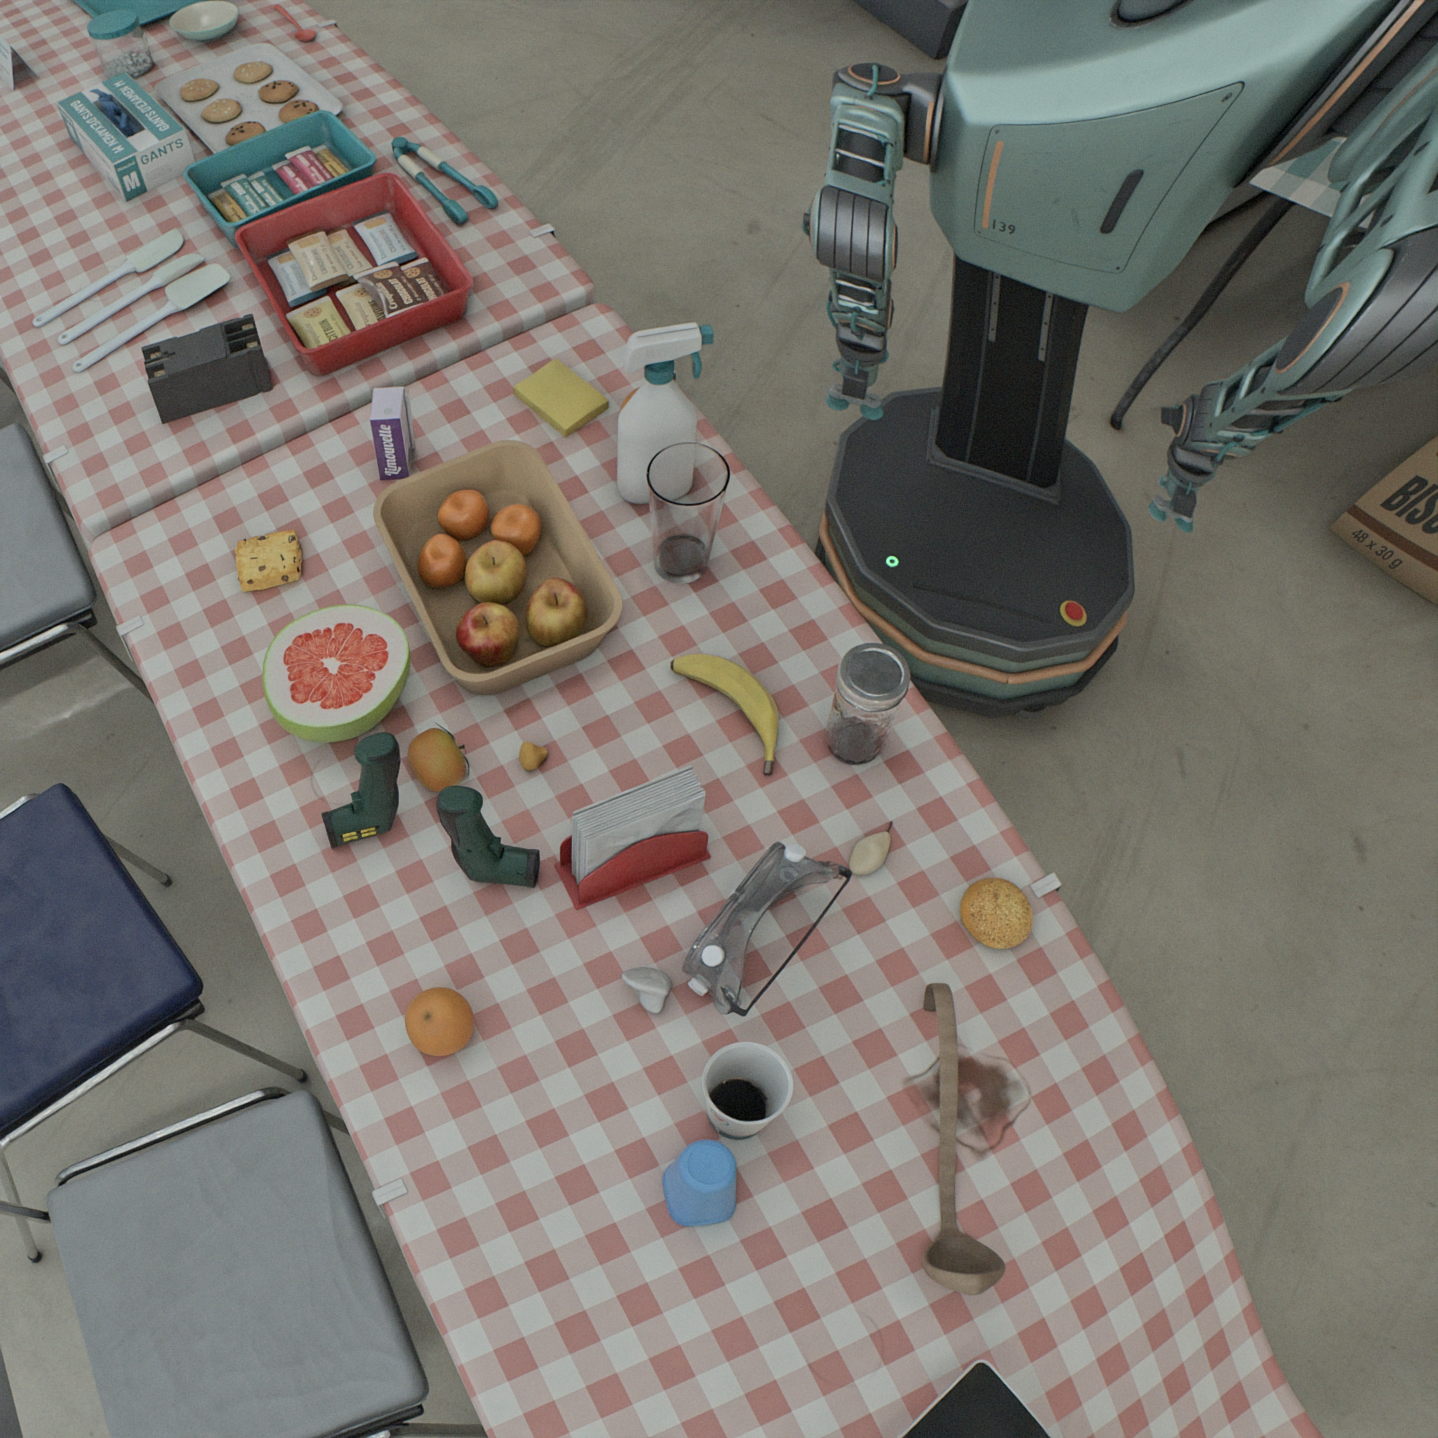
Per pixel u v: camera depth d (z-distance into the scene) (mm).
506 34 3155
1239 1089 1878
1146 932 2015
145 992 1886
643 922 1455
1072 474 2049
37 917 1972
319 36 2149
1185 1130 1233
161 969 1893
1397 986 1841
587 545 1565
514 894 1502
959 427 2021
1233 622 2137
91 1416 2158
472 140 2999
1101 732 2148
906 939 1380
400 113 2015
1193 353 2358
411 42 3208
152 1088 2336
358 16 3307
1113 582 1965
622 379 1720
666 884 1464
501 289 1824
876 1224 1290
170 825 2518
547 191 2881
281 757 1638
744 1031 1388
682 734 1523
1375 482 2163
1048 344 1732
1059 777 2142
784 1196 1321
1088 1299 1209
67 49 2299
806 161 2772
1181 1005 1958
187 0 2286
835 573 2188
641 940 1449
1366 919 1890
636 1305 1318
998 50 1282
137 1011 1880
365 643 1564
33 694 2703
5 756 2665
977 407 1956
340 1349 1648
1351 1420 1652
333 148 2005
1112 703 2159
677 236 2750
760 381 2563
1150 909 2025
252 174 2020
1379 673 2030
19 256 2082
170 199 2050
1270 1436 1089
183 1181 1773
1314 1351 1693
